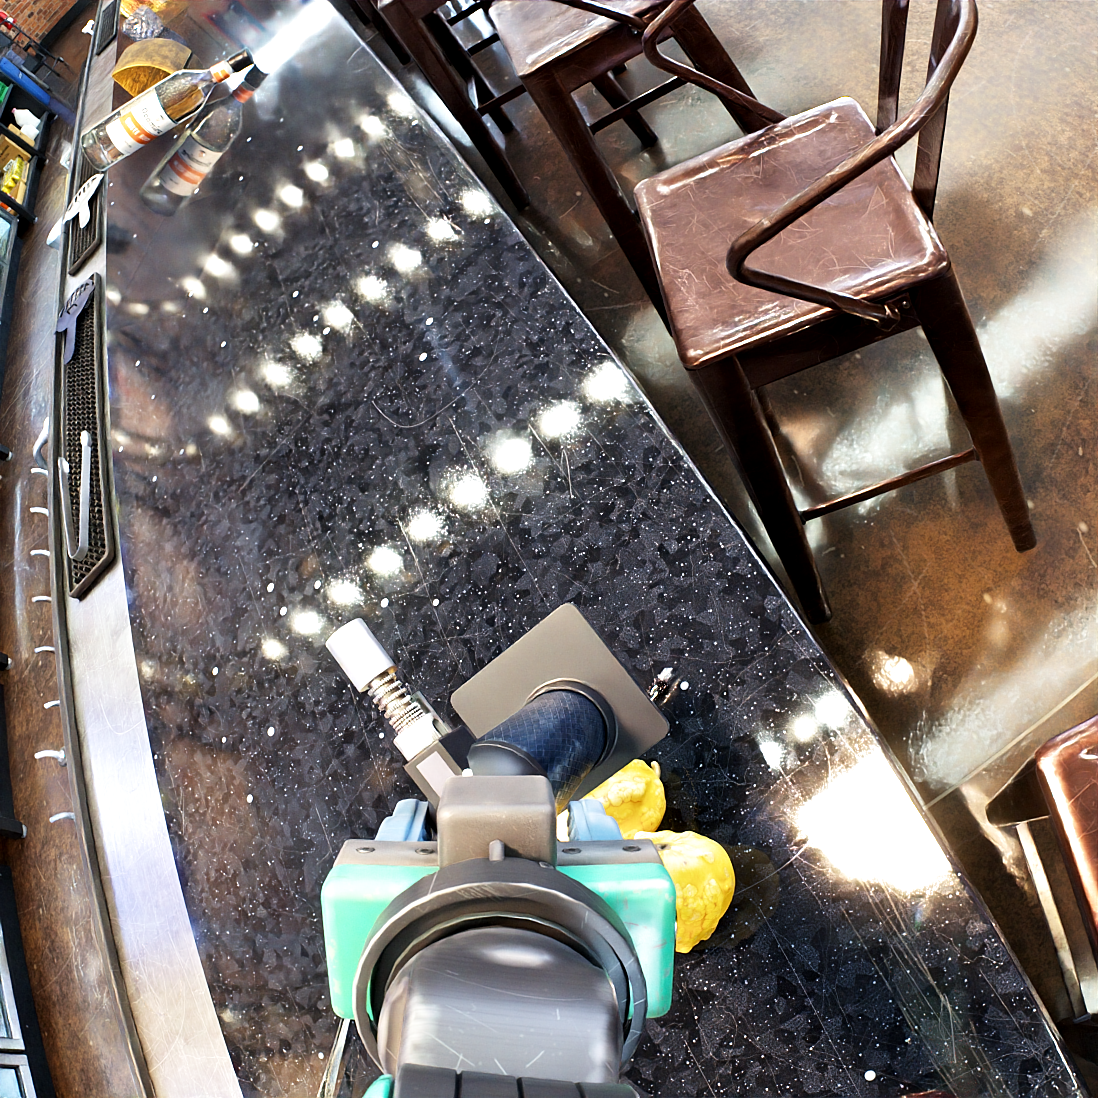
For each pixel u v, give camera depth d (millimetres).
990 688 1365
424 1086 97
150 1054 604
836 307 873
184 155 1187
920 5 1979
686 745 480
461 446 646
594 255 2189
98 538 879
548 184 2390
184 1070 581
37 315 4263
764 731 461
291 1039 530
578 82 1428
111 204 1284
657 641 513
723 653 490
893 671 1465
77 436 1002
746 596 495
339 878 184
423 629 601
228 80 1239
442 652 586
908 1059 355
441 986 129
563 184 2359
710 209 1066
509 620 569
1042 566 1387
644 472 560
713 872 393
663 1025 423
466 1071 106
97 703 795
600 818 259
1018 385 1519
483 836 186
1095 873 595
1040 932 1168
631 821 436
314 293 824
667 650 507
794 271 969
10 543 3364
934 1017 358
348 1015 180
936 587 1478
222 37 1378
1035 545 1402
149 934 651
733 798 455
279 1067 525
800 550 1342
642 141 2246
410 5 1835
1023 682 1338
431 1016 123
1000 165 1694
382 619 623
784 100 2081
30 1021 2220
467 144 2674
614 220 1682
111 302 1100
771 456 1141
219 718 673
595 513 566
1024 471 1461
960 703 1384
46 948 2334
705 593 509
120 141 1205
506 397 642
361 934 180
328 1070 496
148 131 1210
